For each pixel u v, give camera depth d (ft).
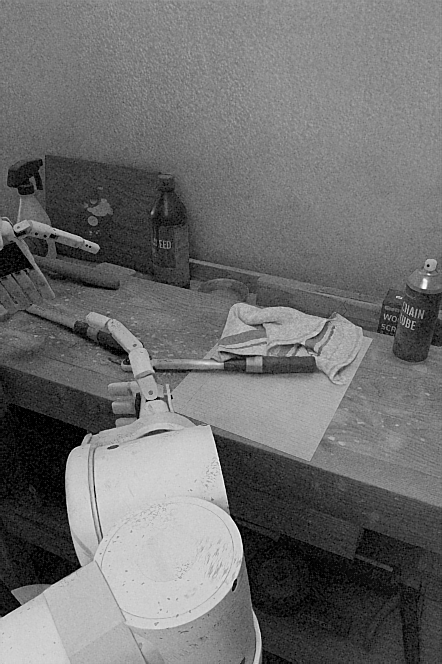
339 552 2.513
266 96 3.198
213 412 2.545
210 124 3.428
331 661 3.067
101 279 3.473
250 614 0.938
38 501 3.813
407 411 2.558
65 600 0.841
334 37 2.892
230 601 0.838
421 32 2.728
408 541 2.278
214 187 3.658
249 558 3.583
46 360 2.879
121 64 3.461
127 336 1.621
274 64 3.090
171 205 3.400
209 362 2.759
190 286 3.860
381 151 3.091
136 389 1.818
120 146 3.779
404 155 3.055
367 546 3.661
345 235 3.438
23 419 3.702
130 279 3.628
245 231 3.735
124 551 0.908
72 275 3.529
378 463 2.289
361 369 2.825
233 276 3.776
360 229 3.378
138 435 1.300
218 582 0.840
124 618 0.803
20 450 3.923
